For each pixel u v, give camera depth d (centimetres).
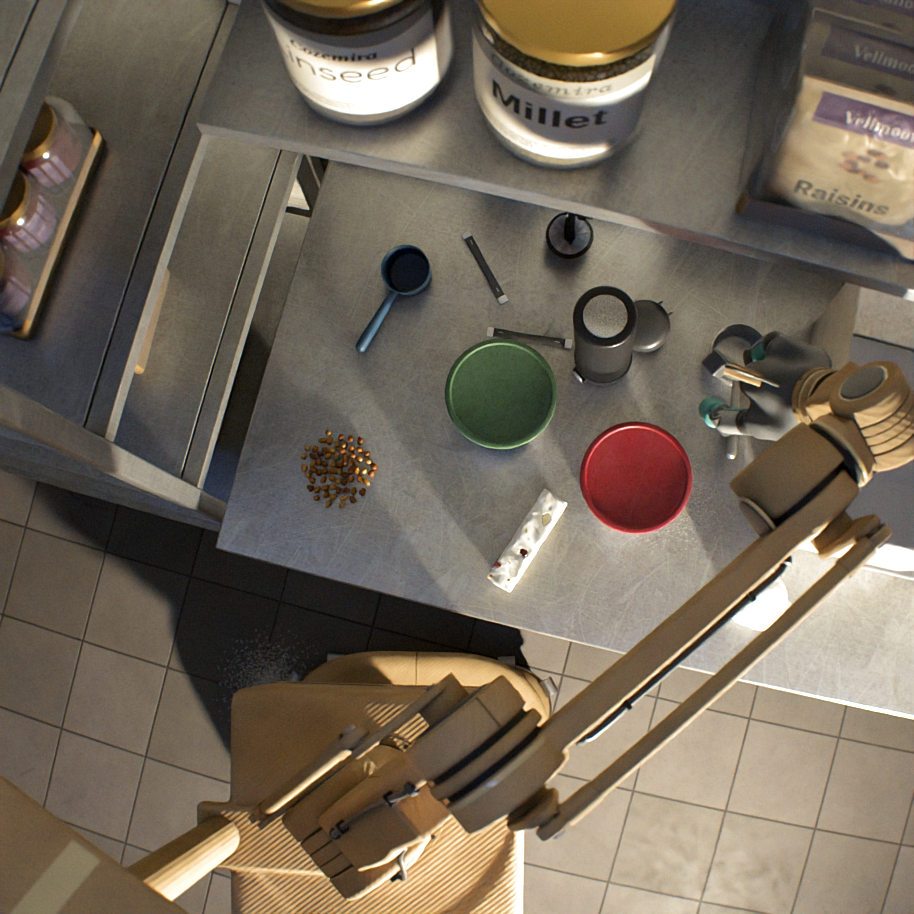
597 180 93.7
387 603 233.3
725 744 226.4
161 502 181.4
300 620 233.2
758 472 89.9
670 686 228.8
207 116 95.8
